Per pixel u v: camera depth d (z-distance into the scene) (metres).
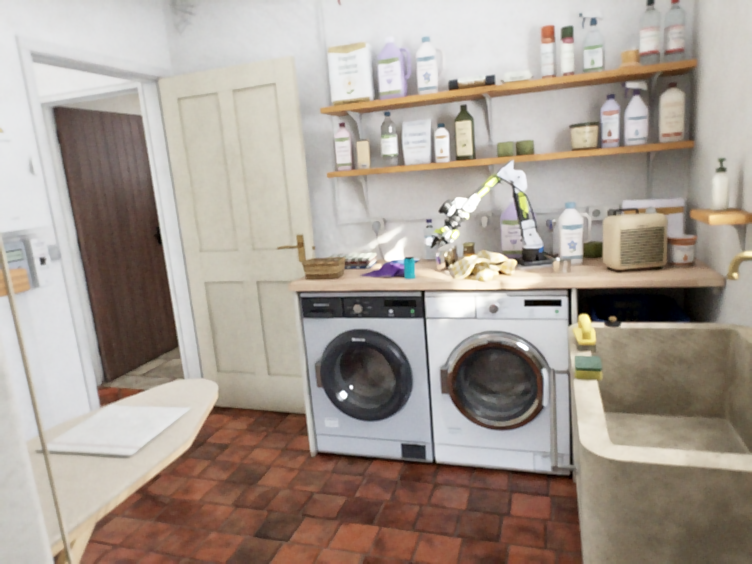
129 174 4.281
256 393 3.294
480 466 2.470
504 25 2.567
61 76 3.413
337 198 3.000
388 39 2.625
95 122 3.965
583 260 2.474
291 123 2.830
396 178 2.888
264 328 3.187
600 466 1.028
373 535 2.094
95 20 2.633
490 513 2.175
